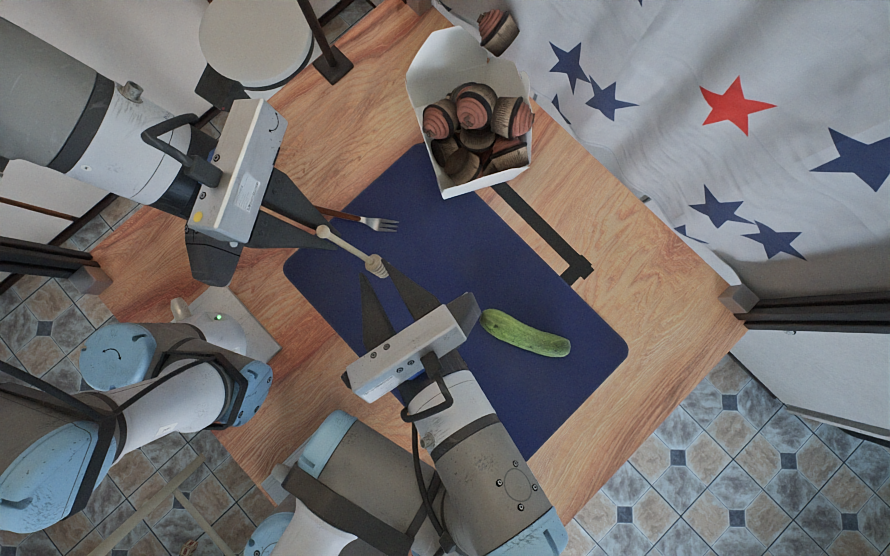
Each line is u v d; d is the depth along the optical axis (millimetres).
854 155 404
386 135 751
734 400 1474
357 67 770
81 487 296
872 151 390
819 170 443
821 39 358
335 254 717
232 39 1019
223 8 1033
